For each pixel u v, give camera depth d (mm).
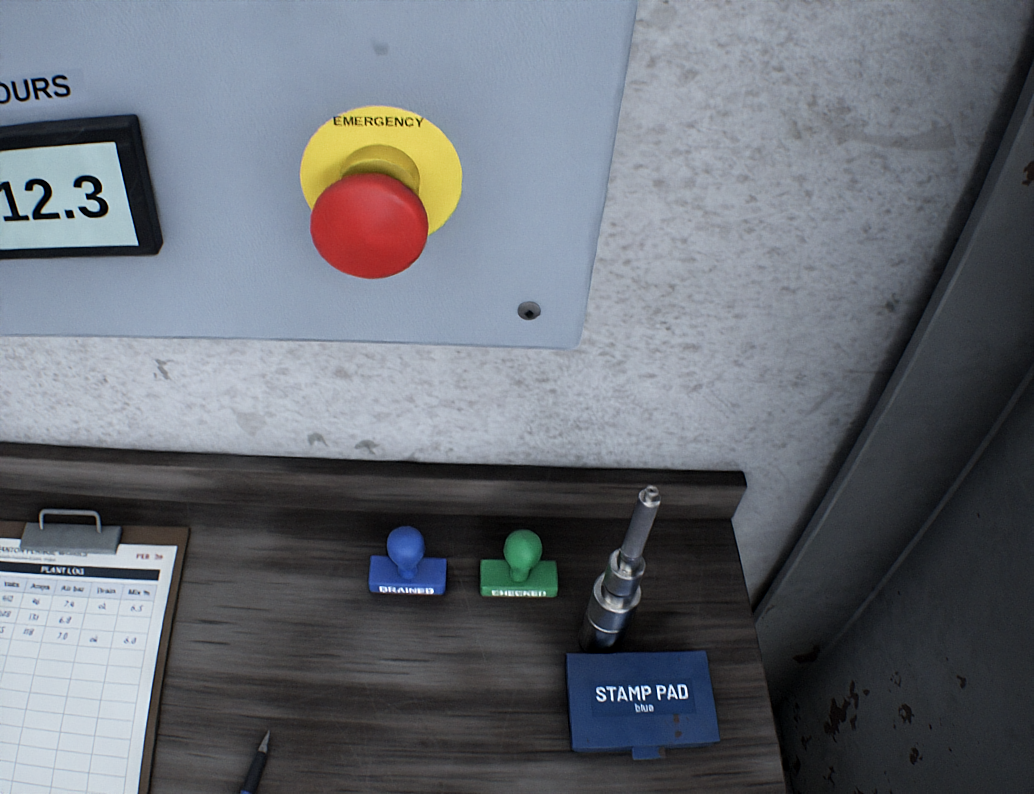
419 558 589
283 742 524
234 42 233
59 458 618
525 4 231
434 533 668
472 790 515
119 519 641
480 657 591
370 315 324
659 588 648
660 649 607
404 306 322
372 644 589
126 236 275
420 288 315
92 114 246
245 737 522
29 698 506
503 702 566
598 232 301
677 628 622
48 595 572
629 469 672
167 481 640
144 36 227
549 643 604
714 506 688
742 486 670
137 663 544
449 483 651
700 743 542
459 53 243
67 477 634
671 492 670
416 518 677
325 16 230
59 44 224
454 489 657
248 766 507
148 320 319
